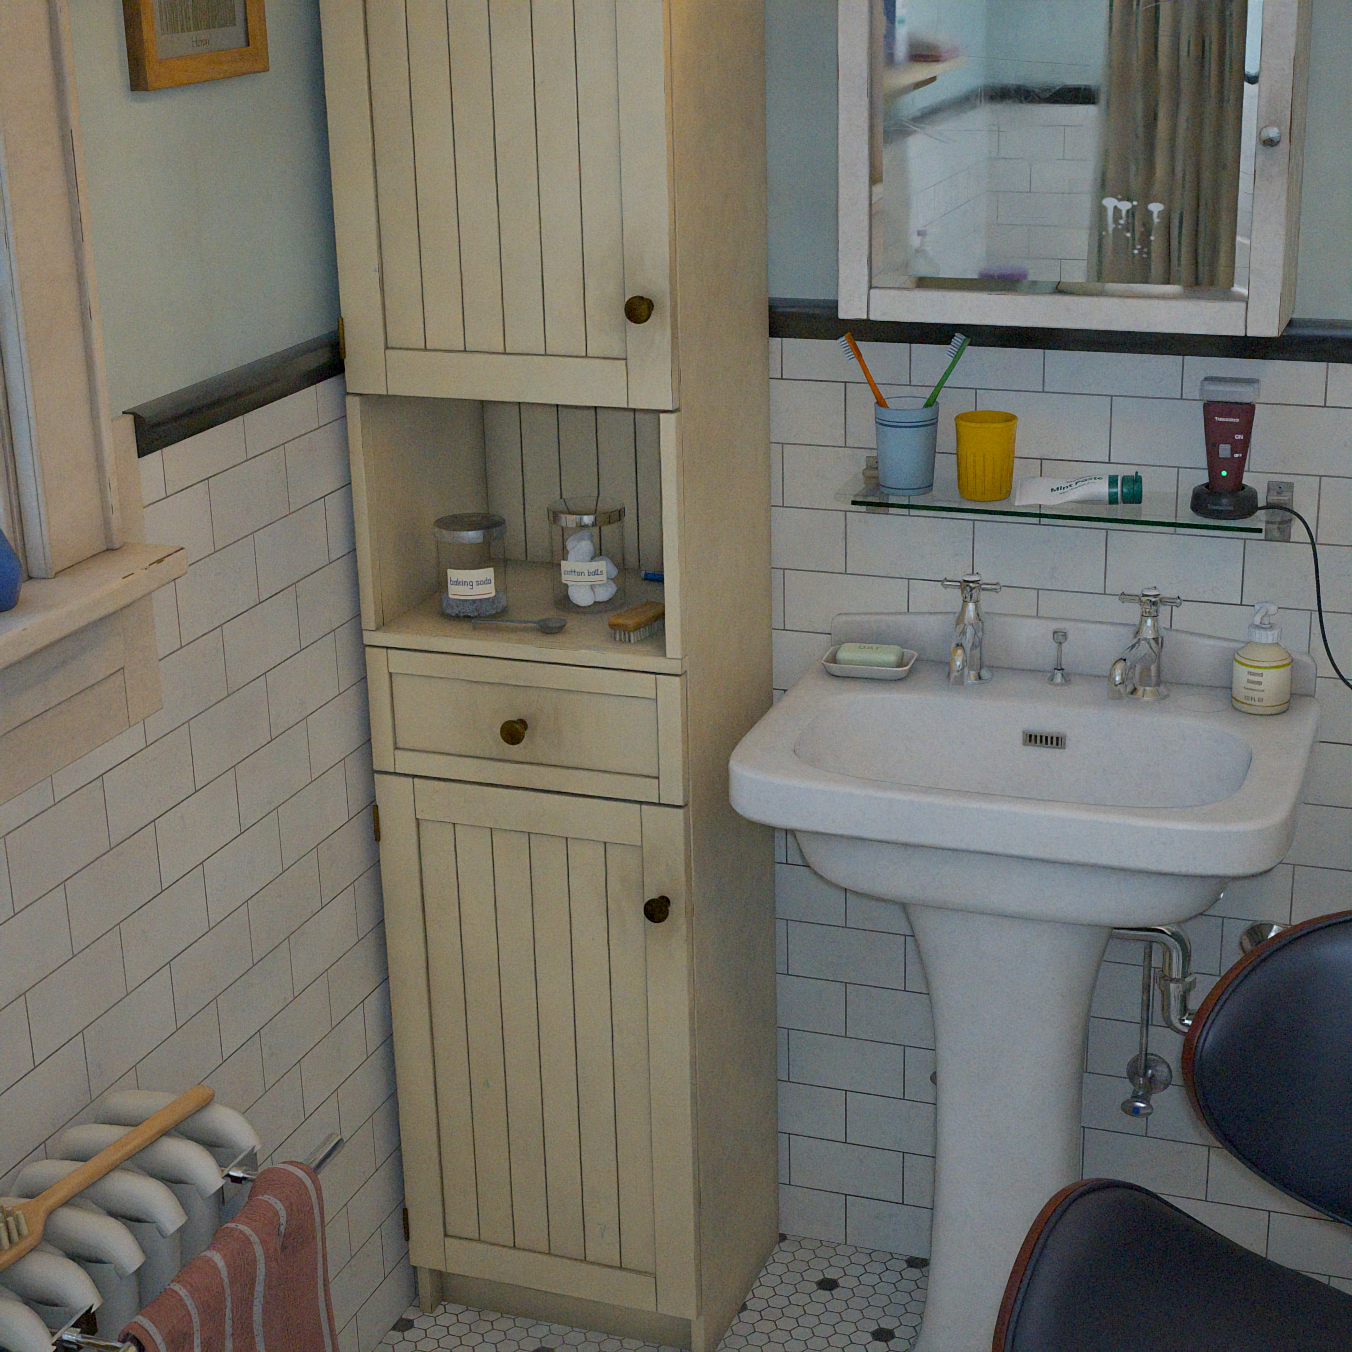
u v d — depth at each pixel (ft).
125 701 7.110
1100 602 8.554
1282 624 8.344
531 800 8.403
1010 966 7.867
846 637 8.874
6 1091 6.708
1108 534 8.462
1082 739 8.301
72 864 6.924
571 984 8.618
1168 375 8.203
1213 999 6.513
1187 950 8.450
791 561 8.932
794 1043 9.613
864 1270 9.658
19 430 6.491
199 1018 7.704
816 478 8.788
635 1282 8.933
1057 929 7.727
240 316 7.623
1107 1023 9.087
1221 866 7.249
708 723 8.352
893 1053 9.465
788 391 8.716
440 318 7.936
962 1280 8.420
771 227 8.578
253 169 7.614
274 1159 8.286
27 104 6.338
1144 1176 9.244
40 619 6.273
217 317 7.489
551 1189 8.951
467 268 7.841
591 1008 8.620
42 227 6.455
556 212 7.665
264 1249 6.325
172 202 7.179
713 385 8.069
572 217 7.651
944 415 8.535
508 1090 8.872
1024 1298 6.004
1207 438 7.952
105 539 6.889
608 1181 8.845
